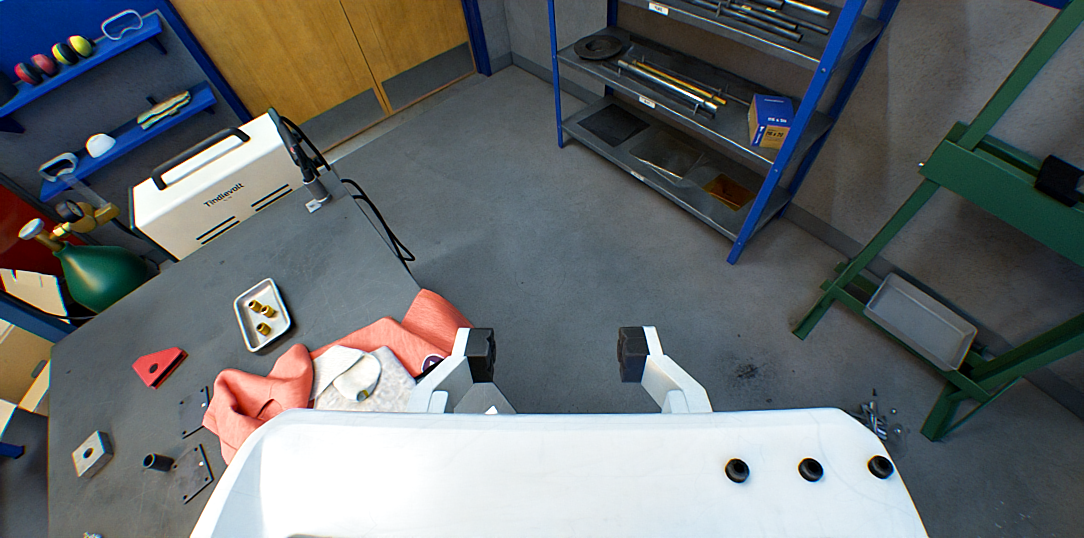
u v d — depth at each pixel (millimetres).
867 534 86
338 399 616
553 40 1756
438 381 139
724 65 1613
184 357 715
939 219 1265
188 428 627
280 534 92
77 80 1425
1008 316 1221
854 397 1327
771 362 1439
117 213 838
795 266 1662
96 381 705
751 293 1613
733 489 98
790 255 1697
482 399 616
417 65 2552
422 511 97
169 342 742
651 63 1663
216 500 95
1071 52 774
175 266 865
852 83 1248
